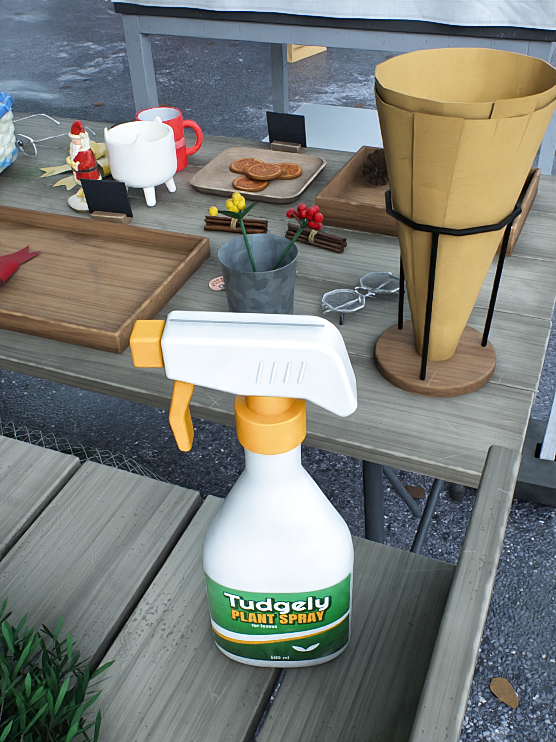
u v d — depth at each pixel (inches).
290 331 12.76
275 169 51.52
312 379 12.92
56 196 51.39
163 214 48.64
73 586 19.48
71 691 16.27
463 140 26.08
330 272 42.19
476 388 33.65
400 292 35.47
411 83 30.45
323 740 16.13
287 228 46.51
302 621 16.21
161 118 54.18
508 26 55.09
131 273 42.42
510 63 29.64
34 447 23.66
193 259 42.16
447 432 31.61
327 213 46.13
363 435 31.66
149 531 20.82
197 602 18.96
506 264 42.18
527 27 54.37
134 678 17.41
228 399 33.82
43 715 14.76
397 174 28.70
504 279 40.94
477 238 29.34
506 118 25.50
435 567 19.54
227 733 16.32
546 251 43.15
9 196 51.66
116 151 47.24
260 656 17.06
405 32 58.42
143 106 71.15
